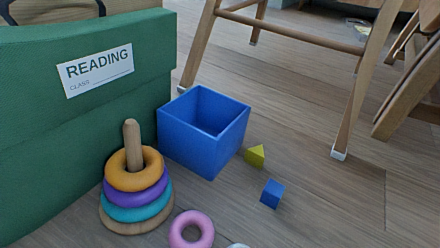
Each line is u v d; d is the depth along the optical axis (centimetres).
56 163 38.4
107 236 41.1
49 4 37.7
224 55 107.7
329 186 55.9
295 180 55.9
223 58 105.0
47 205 40.4
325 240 45.6
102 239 40.7
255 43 121.0
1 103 29.3
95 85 38.0
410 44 88.9
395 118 67.5
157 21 44.1
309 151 64.5
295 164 60.0
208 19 69.3
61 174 40.0
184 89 77.3
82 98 37.0
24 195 36.6
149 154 41.5
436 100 66.1
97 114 41.2
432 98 66.9
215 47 113.6
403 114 66.2
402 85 66.1
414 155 69.3
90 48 35.0
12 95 29.7
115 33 37.5
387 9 53.0
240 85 88.0
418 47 80.6
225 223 45.4
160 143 54.7
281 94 86.7
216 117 62.1
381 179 60.1
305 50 126.4
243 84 88.9
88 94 37.6
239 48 116.7
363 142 70.8
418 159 68.1
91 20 37.7
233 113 58.6
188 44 111.9
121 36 38.7
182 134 49.3
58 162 38.6
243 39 127.5
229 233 44.0
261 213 48.0
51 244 39.8
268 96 84.4
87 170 44.3
